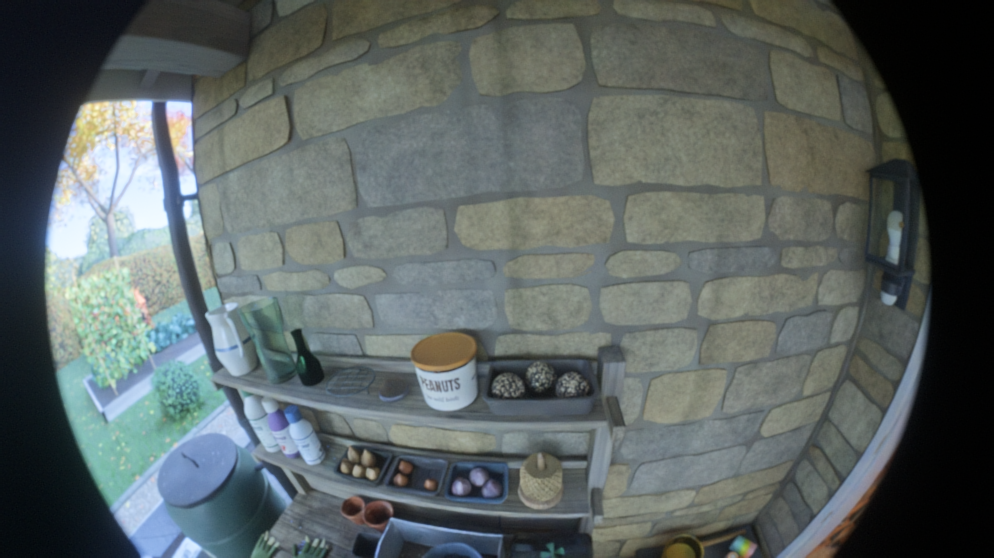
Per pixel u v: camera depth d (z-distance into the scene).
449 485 0.636
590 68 0.446
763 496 0.686
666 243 0.518
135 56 0.227
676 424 0.637
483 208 0.548
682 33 0.382
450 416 0.513
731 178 0.450
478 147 0.513
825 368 0.508
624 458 0.686
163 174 0.554
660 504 0.724
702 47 0.379
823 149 0.372
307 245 0.632
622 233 0.528
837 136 0.351
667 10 0.368
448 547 0.677
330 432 0.837
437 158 0.528
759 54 0.353
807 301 0.484
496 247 0.568
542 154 0.498
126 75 0.323
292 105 0.543
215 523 0.567
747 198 0.459
